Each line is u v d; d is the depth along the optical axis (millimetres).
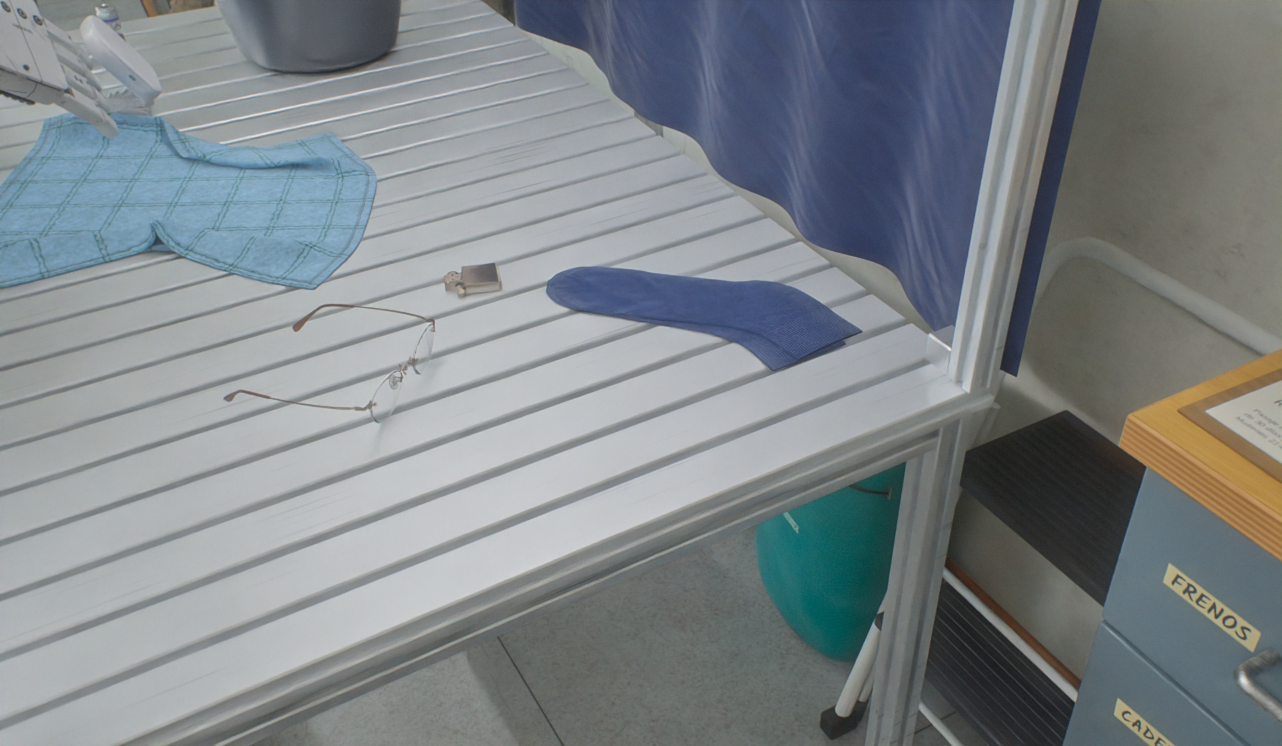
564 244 1215
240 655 792
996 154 894
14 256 1178
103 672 783
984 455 1472
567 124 1431
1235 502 772
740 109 1254
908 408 993
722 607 1888
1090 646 1652
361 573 849
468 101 1484
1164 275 1267
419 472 934
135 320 1104
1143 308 1389
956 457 1063
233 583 843
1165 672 911
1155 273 1270
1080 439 1493
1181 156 1283
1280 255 1219
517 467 948
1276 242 1218
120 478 932
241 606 826
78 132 1377
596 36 1543
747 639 1836
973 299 971
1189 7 1223
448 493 925
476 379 1029
